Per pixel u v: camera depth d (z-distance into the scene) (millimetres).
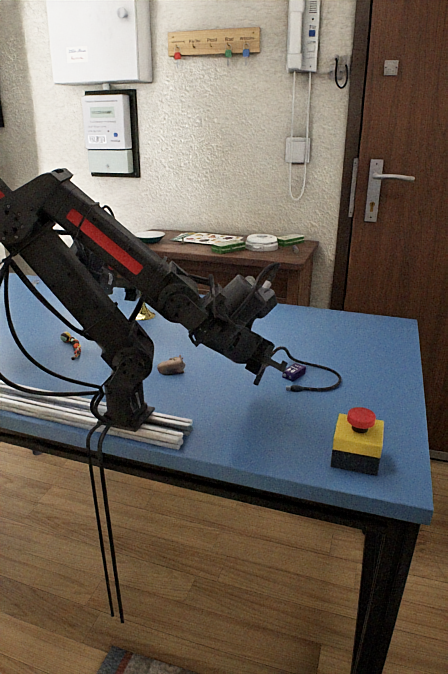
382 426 710
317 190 1638
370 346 1099
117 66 1582
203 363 1017
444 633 1195
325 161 1595
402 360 1034
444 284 1603
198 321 696
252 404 868
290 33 1428
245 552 1448
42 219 674
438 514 1588
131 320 769
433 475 1772
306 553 1444
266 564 1407
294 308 1326
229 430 793
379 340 1131
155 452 744
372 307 1711
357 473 694
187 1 1537
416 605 1274
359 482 676
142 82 1666
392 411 847
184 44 1576
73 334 1154
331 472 696
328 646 1171
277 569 1390
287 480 683
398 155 1502
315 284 1764
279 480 687
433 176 1492
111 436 775
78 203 629
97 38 1566
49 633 1195
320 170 1610
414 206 1543
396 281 1650
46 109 1836
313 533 1518
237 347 756
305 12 1425
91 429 733
